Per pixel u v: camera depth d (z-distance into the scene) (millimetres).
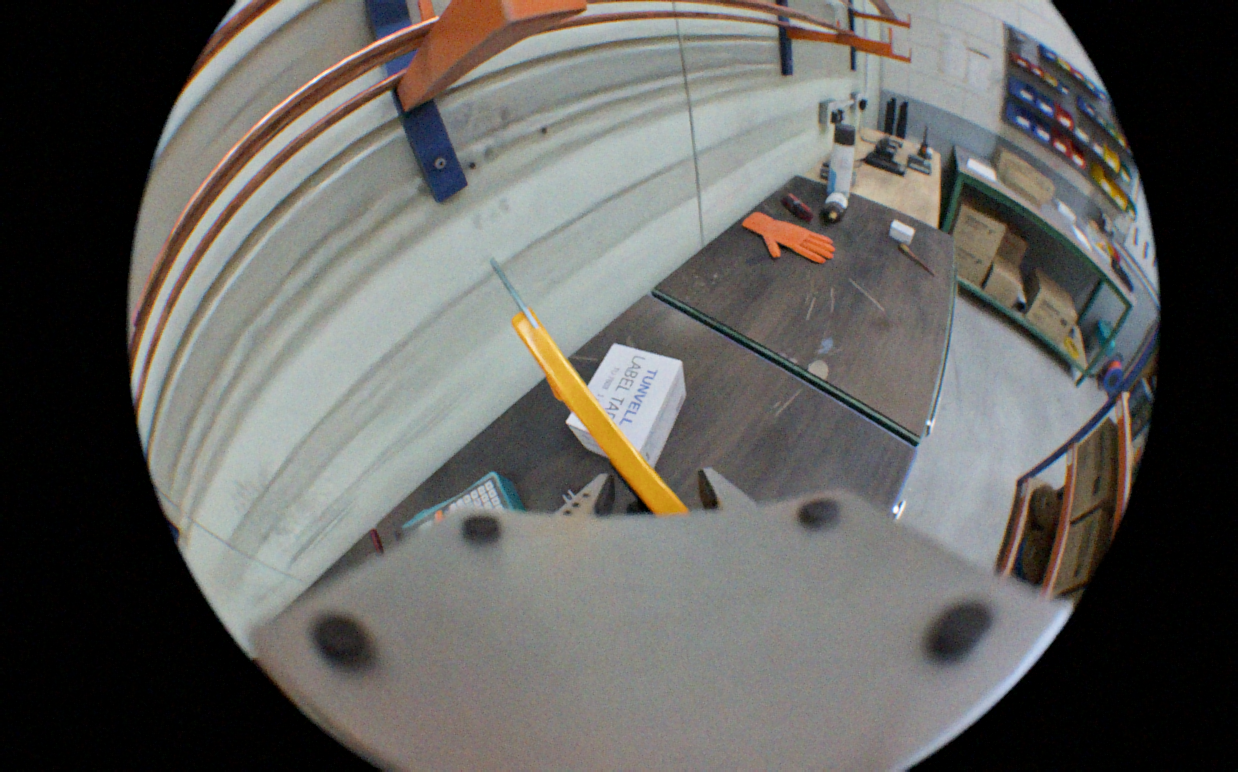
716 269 666
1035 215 795
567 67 335
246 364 170
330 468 294
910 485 988
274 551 189
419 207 298
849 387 434
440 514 342
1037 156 780
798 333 522
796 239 674
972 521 737
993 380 1129
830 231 703
